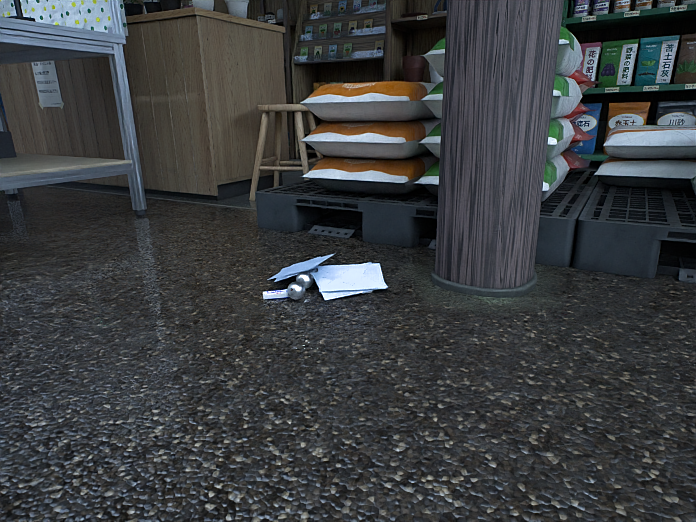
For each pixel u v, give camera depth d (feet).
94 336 3.217
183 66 7.408
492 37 3.273
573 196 5.427
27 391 2.608
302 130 7.537
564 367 2.739
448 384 2.585
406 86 5.147
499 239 3.629
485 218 3.613
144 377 2.710
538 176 3.621
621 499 1.837
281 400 2.468
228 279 4.241
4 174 5.359
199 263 4.699
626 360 2.808
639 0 9.537
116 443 2.183
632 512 1.781
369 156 5.509
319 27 13.370
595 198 5.181
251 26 8.021
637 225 4.031
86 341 3.150
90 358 2.933
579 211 4.573
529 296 3.752
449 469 1.986
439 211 3.916
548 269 4.358
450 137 3.642
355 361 2.832
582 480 1.927
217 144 7.687
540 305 3.582
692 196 5.175
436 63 4.861
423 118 5.719
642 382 2.589
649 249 4.035
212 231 5.932
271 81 8.613
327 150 5.727
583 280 4.074
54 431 2.278
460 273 3.836
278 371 2.740
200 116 7.505
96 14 6.572
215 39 7.385
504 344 3.007
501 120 3.386
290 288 3.692
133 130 6.644
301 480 1.941
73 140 9.210
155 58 7.644
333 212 6.624
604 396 2.468
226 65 7.642
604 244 4.188
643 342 3.015
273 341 3.094
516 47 3.244
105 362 2.882
